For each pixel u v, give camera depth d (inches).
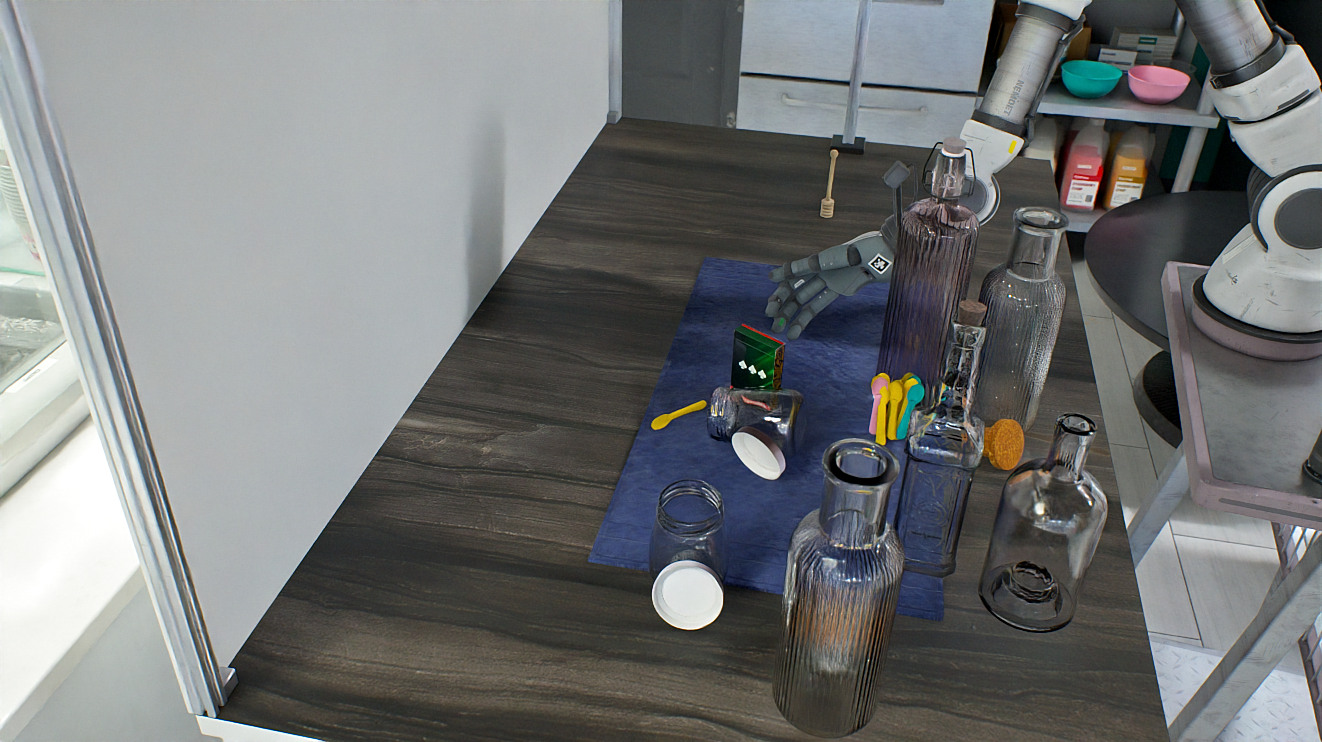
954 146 44.41
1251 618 84.95
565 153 71.54
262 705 36.89
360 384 45.71
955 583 42.40
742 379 51.32
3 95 24.72
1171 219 109.17
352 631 39.69
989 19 112.97
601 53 77.12
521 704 37.16
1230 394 50.16
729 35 145.72
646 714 36.94
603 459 48.25
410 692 37.48
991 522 45.38
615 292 60.46
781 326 52.99
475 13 52.72
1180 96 120.54
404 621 40.14
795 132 123.66
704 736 36.25
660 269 62.76
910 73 117.55
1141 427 105.37
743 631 40.11
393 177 46.14
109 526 41.32
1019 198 71.86
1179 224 108.27
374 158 44.13
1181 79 118.72
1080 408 52.28
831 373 53.99
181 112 31.49
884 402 48.09
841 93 120.21
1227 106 49.54
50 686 35.79
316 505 43.25
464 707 37.01
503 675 38.18
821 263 51.62
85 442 45.49
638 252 64.42
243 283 35.90
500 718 36.67
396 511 45.11
